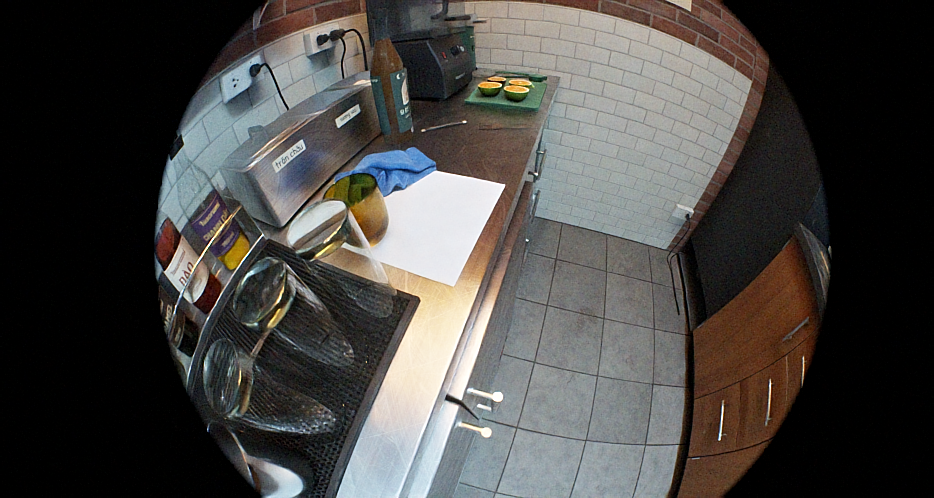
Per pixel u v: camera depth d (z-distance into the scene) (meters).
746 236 0.795
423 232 0.362
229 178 0.294
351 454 0.177
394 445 0.192
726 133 0.836
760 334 0.559
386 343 0.251
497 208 0.397
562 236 1.579
